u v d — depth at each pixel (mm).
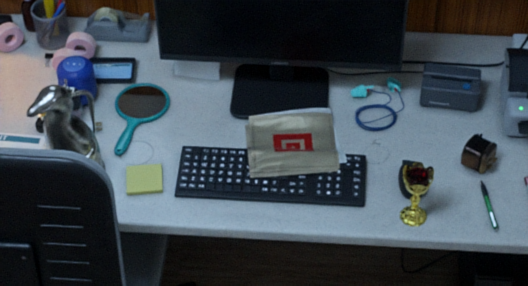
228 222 2331
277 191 2368
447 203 2362
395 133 2504
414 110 2553
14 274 2246
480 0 2658
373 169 2430
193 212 2351
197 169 2407
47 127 2266
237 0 2382
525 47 2649
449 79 2541
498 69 2645
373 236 2304
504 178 2409
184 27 2448
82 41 2633
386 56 2464
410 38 2723
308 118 2515
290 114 2519
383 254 3205
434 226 2320
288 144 2478
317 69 2629
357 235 2306
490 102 2569
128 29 2722
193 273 3163
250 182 2383
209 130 2515
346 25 2409
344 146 2478
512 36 2730
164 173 2427
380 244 2317
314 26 2418
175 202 2370
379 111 2552
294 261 3190
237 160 2422
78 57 2525
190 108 2563
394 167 2434
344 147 2476
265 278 3149
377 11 2375
